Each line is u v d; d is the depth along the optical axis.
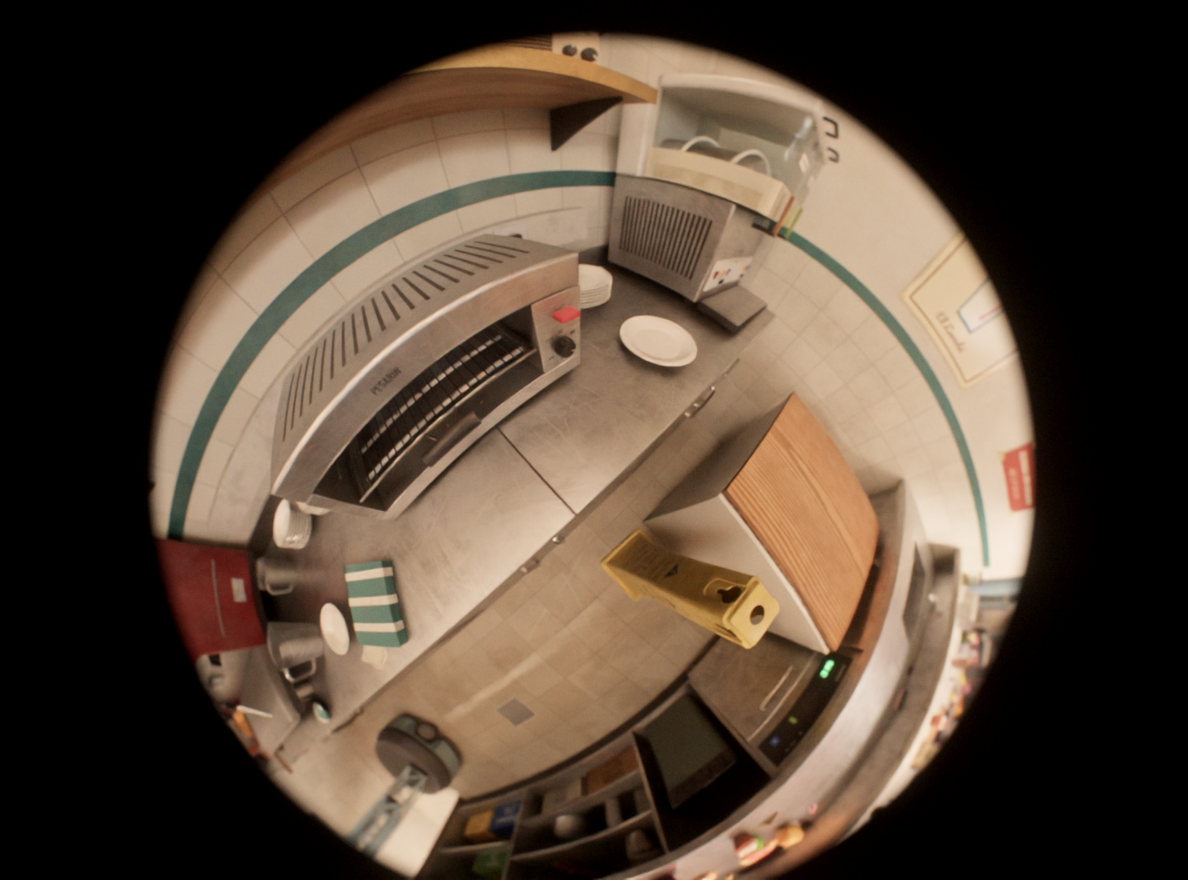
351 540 0.284
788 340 0.620
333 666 0.182
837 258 0.248
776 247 0.382
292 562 0.234
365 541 0.287
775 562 0.437
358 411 0.143
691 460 1.346
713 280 0.428
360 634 0.210
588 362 0.421
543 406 0.383
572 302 0.255
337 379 0.122
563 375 0.408
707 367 0.439
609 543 1.174
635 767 0.513
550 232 0.356
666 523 0.905
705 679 0.740
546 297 0.223
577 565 1.131
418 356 0.163
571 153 0.193
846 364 0.465
